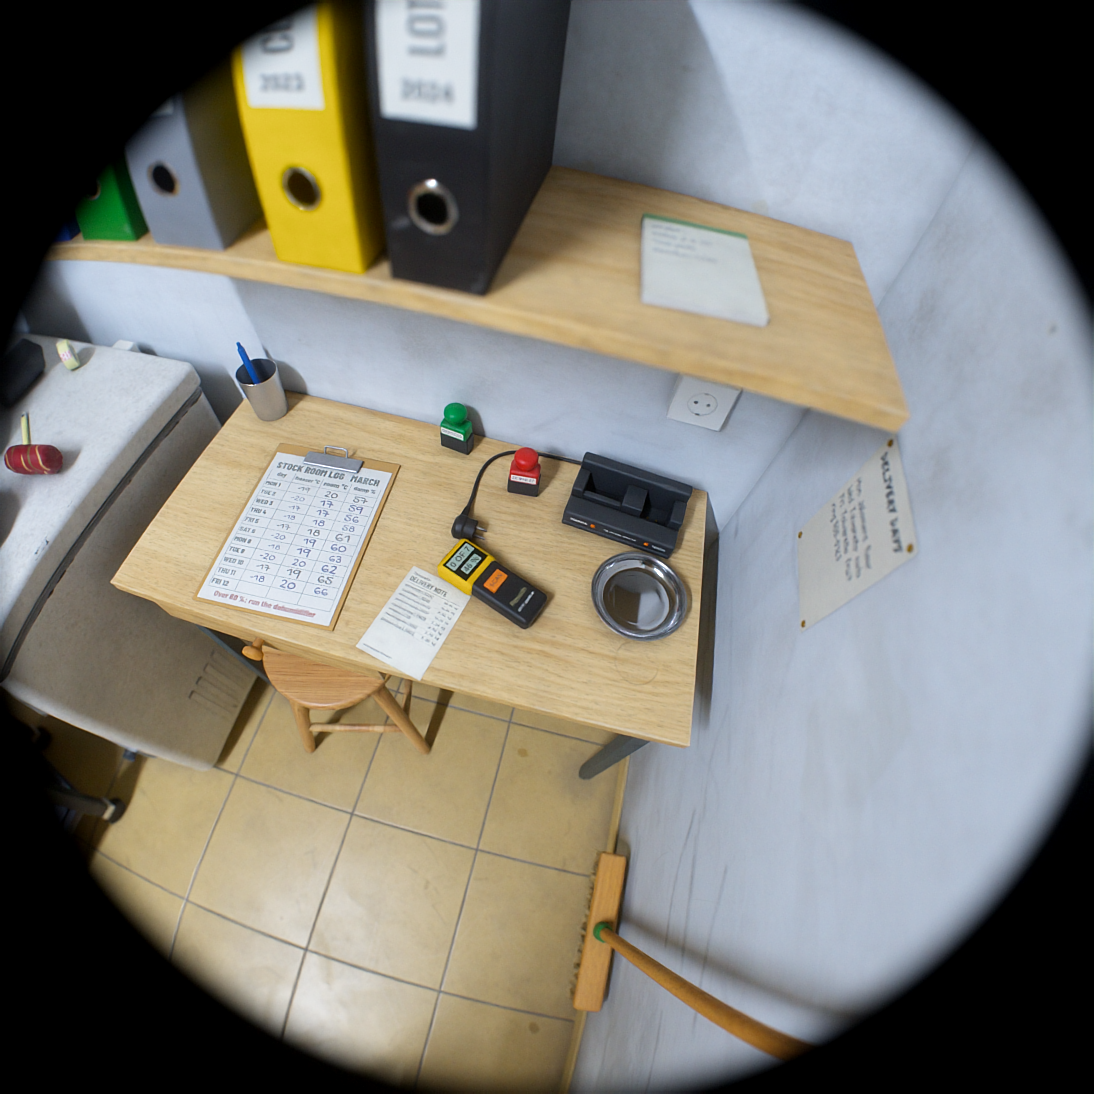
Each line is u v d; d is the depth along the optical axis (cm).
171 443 84.1
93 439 72.6
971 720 31.6
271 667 96.1
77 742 118.4
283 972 99.7
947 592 37.4
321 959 102.9
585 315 37.9
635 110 47.6
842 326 42.2
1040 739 25.4
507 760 133.5
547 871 120.1
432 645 71.3
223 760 123.6
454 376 83.5
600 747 138.2
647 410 80.7
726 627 85.6
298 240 36.3
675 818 84.7
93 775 114.9
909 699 38.6
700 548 85.9
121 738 85.1
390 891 113.3
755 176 50.2
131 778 116.8
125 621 81.7
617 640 75.1
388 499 83.8
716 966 54.7
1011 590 31.0
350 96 28.7
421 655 70.4
